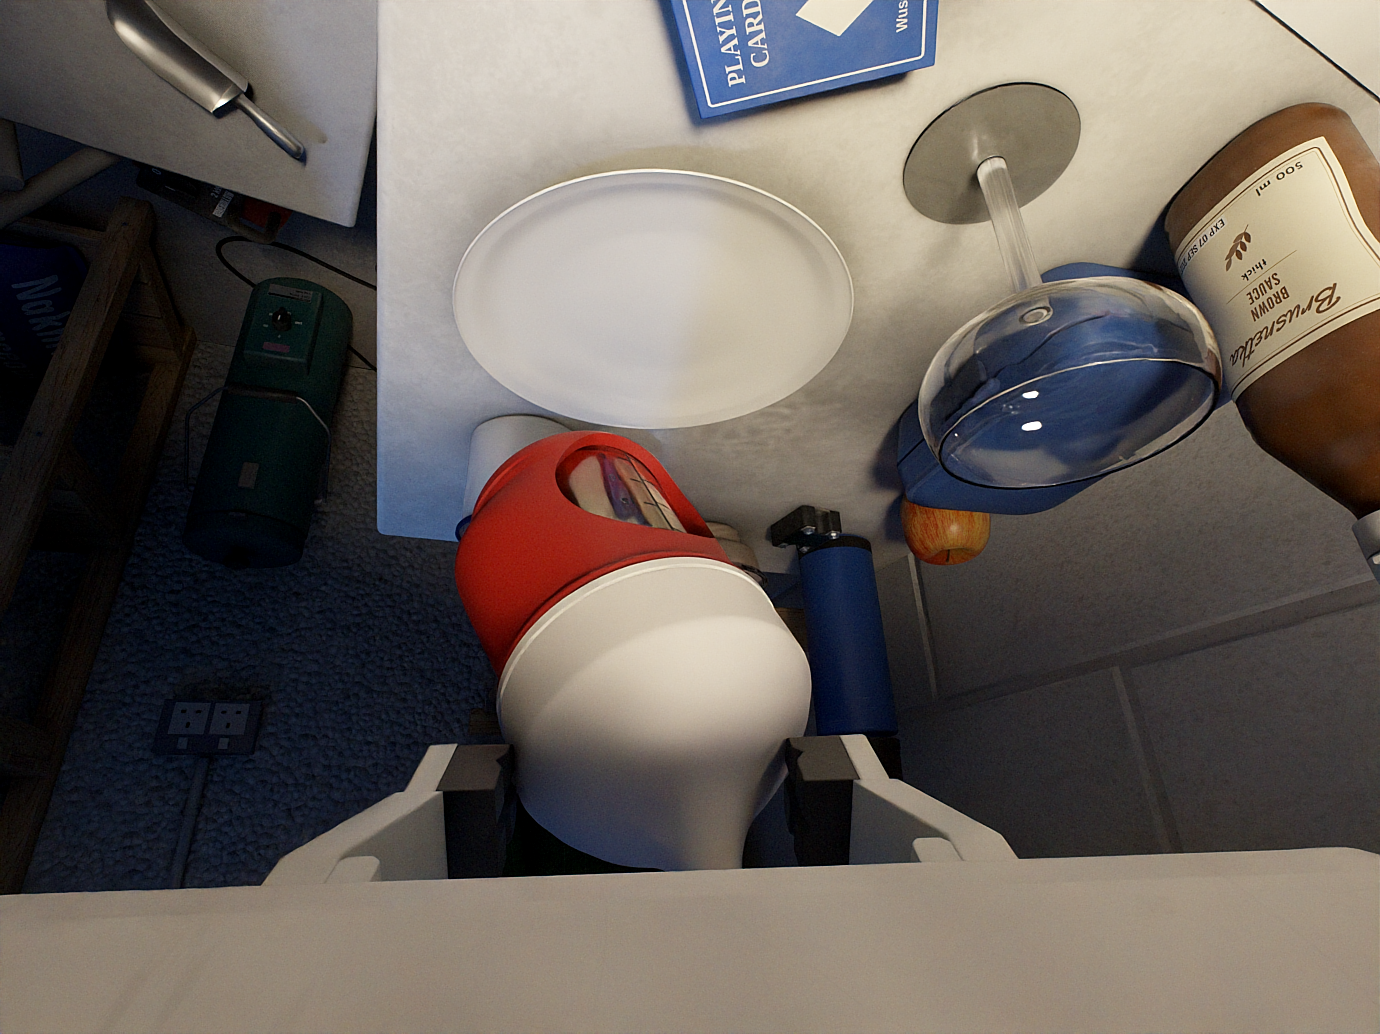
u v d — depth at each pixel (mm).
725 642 134
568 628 137
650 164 342
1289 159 316
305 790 1321
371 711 1412
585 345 451
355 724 1394
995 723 703
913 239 391
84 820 1195
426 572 1561
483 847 122
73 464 1124
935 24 269
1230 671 512
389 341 450
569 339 445
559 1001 71
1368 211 297
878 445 592
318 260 1387
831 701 689
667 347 456
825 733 687
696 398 499
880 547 797
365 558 1528
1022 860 93
